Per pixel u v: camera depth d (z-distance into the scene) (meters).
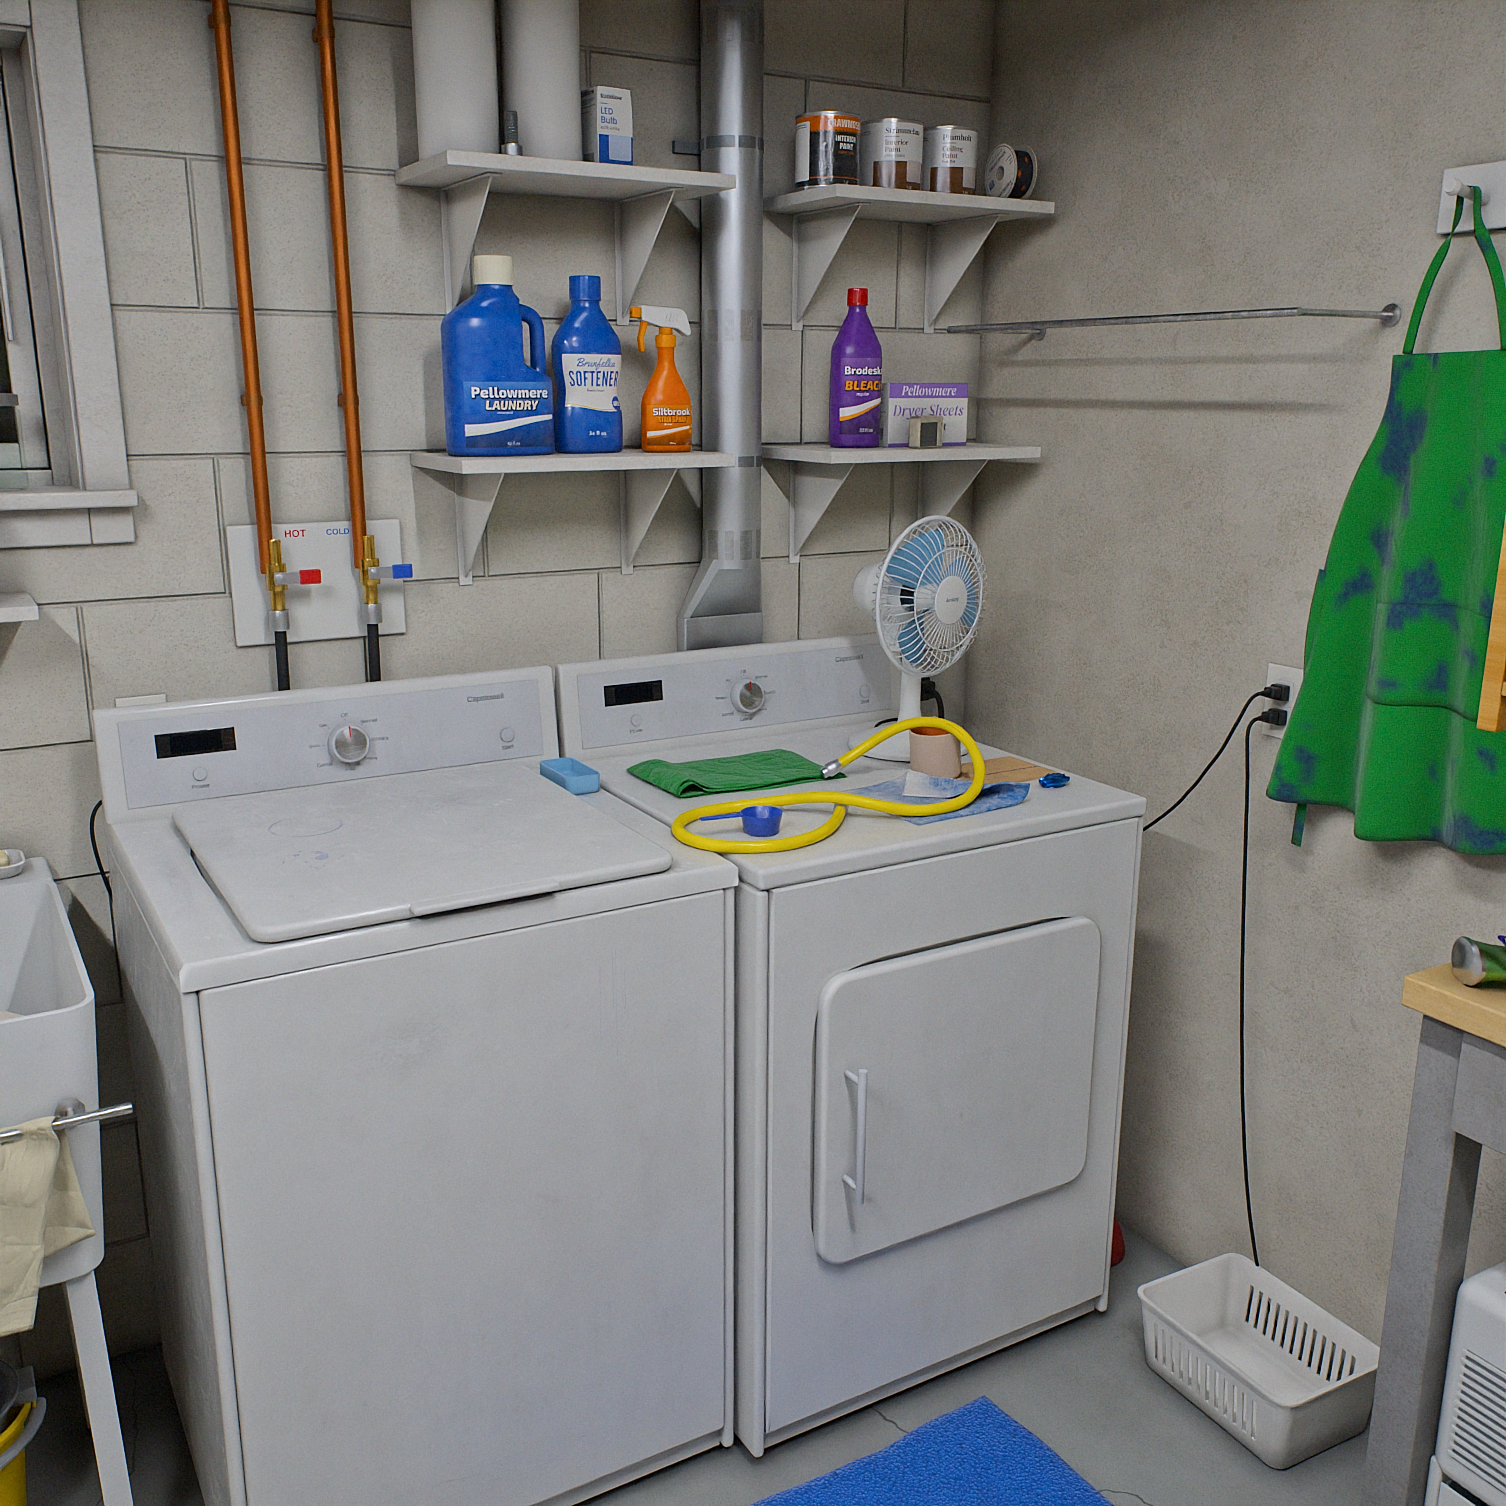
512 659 2.397
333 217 2.071
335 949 1.617
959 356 2.721
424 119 2.013
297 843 1.874
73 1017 1.576
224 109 1.969
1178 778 2.437
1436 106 1.900
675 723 2.457
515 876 1.751
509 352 2.112
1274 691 2.194
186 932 1.629
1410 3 1.914
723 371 2.373
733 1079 1.951
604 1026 1.821
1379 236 1.993
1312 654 2.098
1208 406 2.284
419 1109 1.714
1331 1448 2.132
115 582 2.063
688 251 2.396
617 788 2.216
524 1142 1.798
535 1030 1.771
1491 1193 2.027
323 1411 1.738
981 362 2.741
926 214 2.479
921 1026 2.019
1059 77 2.476
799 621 2.670
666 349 2.261
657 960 1.839
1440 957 2.049
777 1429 2.102
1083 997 2.175
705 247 2.345
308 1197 1.667
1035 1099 2.171
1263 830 2.294
